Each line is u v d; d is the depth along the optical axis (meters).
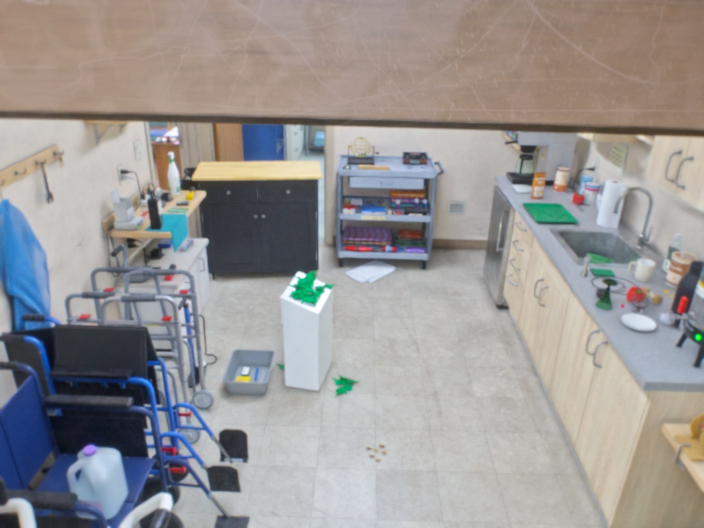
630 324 2.401
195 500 2.627
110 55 0.236
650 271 2.758
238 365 3.585
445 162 5.049
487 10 0.225
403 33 0.230
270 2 0.226
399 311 4.290
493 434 3.080
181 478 2.703
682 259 2.685
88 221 3.087
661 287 2.740
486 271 4.677
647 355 2.197
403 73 0.236
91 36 0.233
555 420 3.194
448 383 3.489
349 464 2.858
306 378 3.366
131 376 2.270
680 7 0.223
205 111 0.245
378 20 0.228
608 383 2.433
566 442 3.033
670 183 2.441
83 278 3.049
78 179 2.961
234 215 4.452
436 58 0.234
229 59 0.236
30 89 0.242
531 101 0.240
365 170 4.535
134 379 2.259
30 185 2.526
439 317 4.221
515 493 2.707
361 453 2.930
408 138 4.964
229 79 0.239
